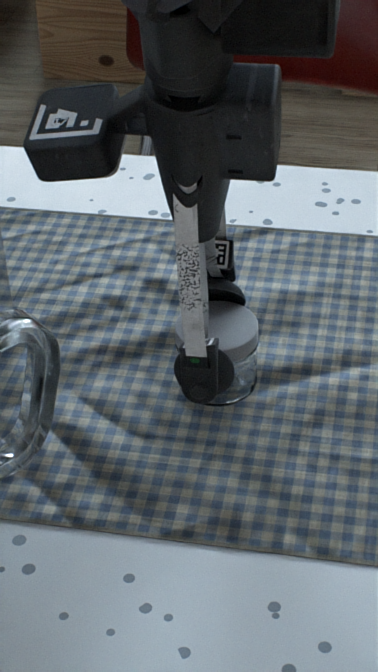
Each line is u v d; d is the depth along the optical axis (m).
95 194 0.977
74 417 0.745
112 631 0.607
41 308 0.843
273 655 0.592
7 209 0.959
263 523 0.665
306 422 0.734
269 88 0.565
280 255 0.891
